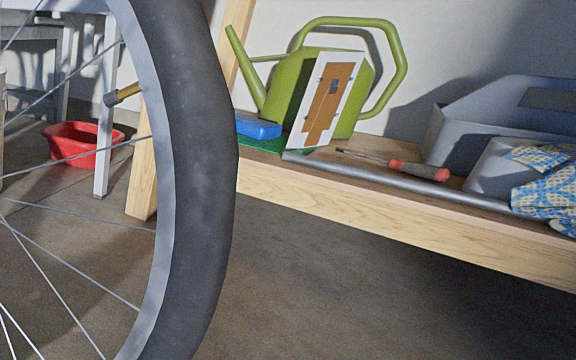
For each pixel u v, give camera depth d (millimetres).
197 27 222
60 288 780
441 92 1004
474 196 659
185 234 246
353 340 693
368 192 714
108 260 877
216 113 223
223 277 256
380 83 1076
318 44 1136
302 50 1013
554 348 702
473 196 660
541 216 600
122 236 975
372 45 1060
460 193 669
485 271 920
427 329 729
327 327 719
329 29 1108
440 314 770
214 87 223
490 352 685
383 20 912
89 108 1746
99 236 969
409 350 678
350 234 1049
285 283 835
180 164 239
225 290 802
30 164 1392
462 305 799
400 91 1054
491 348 693
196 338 267
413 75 1027
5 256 870
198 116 225
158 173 260
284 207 1181
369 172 743
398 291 831
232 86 1278
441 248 679
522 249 614
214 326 706
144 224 1037
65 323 693
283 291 809
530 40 882
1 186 1177
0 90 998
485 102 820
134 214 1066
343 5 1071
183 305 258
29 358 620
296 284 834
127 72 1568
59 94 1640
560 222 590
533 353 688
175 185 247
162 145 252
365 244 1004
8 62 1986
